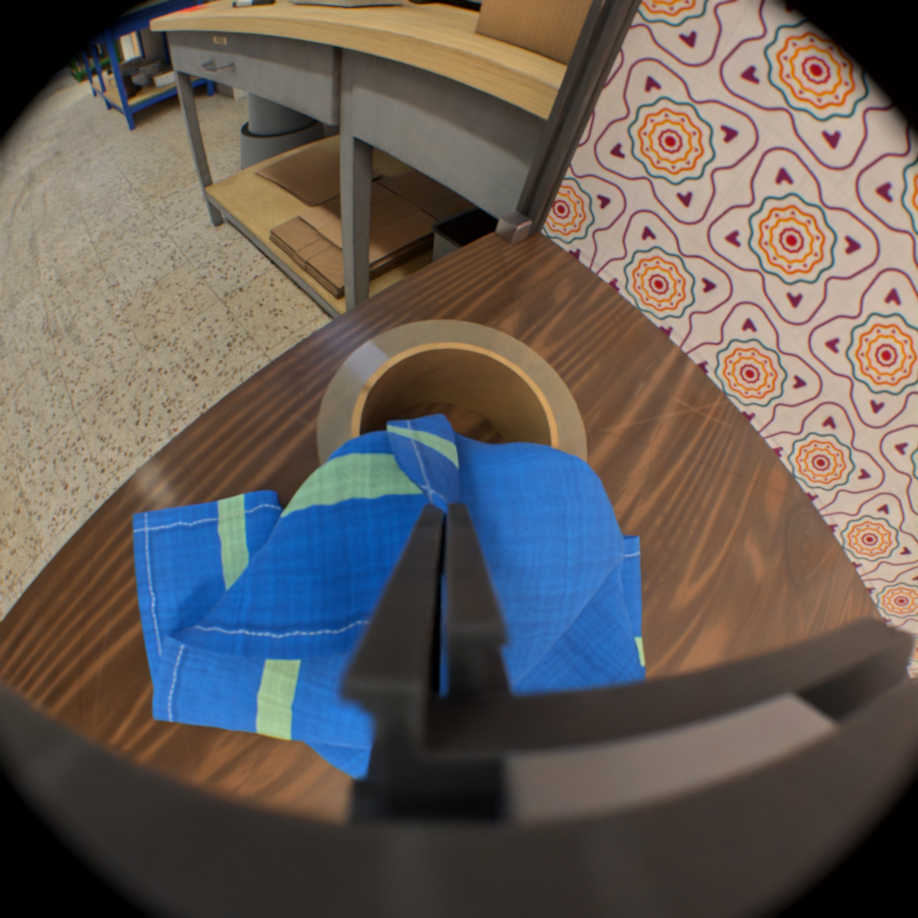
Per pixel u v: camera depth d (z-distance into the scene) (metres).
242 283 1.100
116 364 0.916
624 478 0.215
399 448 0.108
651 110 0.160
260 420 0.188
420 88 0.320
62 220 1.090
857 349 0.158
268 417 0.189
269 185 1.047
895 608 0.206
